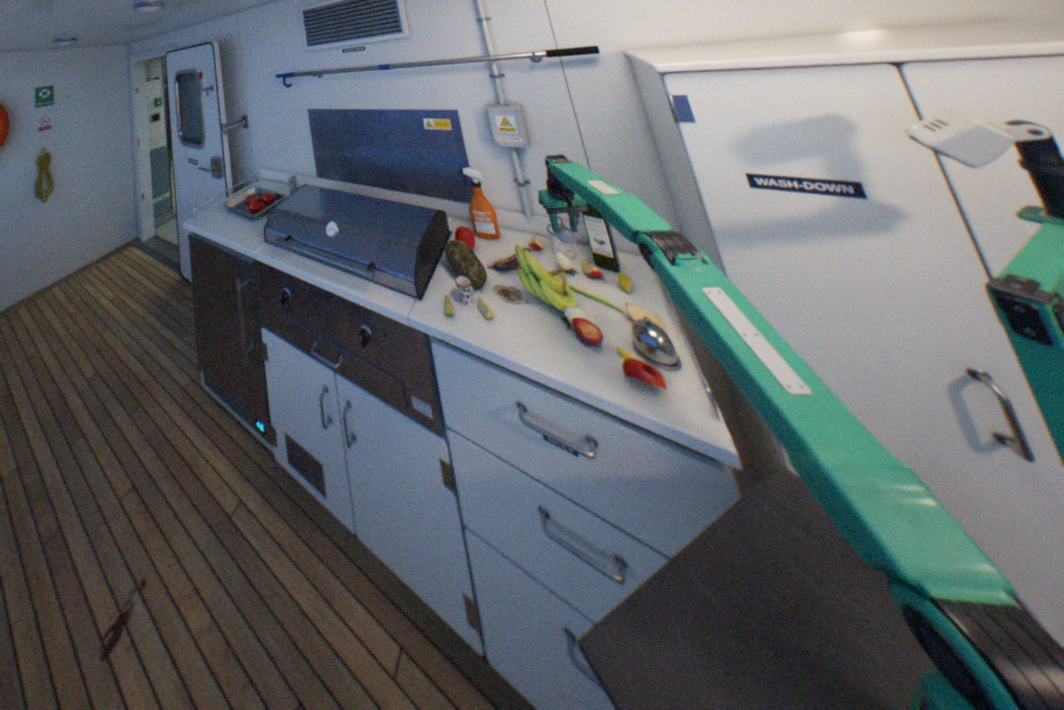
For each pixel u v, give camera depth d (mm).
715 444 619
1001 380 557
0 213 2713
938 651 317
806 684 409
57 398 1816
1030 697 281
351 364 1116
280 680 908
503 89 1392
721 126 758
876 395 627
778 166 707
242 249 1486
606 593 711
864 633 435
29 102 3007
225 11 2463
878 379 626
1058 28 616
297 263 1317
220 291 1587
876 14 860
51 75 3178
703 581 490
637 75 1091
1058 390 362
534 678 782
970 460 570
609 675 431
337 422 1151
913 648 421
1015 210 555
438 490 934
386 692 870
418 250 1123
